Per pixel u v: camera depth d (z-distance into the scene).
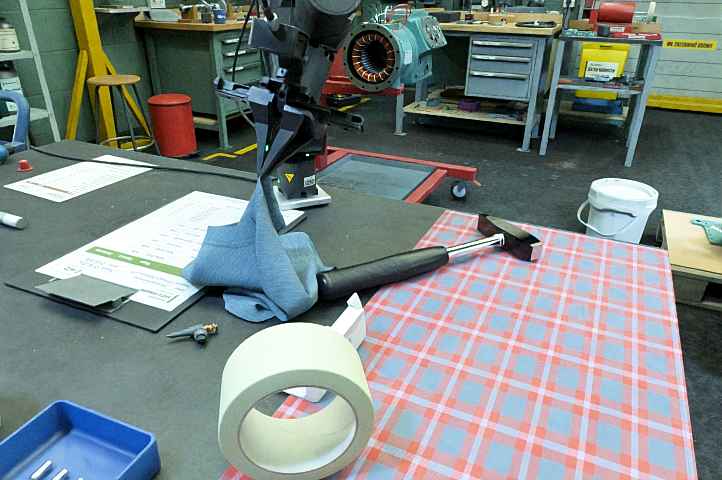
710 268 2.102
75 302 0.571
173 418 0.427
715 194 3.273
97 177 0.943
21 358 0.492
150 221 0.764
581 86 3.748
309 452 0.375
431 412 0.432
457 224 0.771
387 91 2.476
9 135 3.234
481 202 3.111
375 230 0.755
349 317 0.477
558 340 0.521
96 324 0.542
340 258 0.678
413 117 5.068
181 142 3.749
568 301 0.586
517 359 0.494
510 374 0.475
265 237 0.534
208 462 0.388
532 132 4.442
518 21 4.212
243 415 0.329
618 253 0.693
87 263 0.649
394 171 3.146
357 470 0.380
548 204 3.094
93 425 0.398
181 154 3.782
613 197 2.483
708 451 1.460
